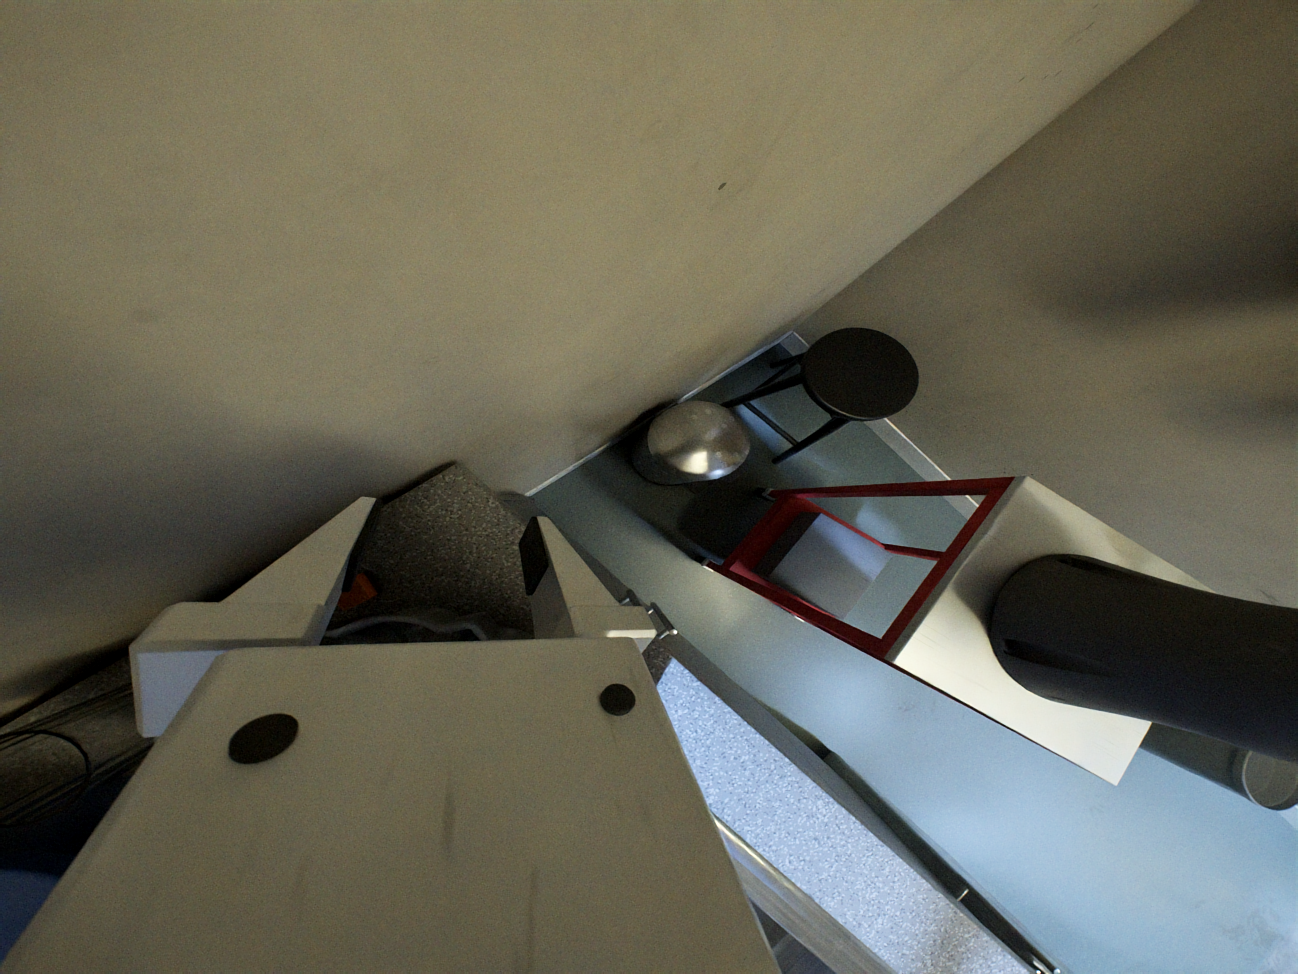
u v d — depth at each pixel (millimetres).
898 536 1427
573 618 97
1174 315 680
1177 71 506
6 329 90
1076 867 1397
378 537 360
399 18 81
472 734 58
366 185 107
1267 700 329
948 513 1466
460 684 64
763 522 1147
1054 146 626
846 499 1412
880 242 721
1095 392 856
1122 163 593
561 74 110
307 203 103
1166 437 829
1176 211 593
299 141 90
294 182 97
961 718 1391
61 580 193
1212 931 1449
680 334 473
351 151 98
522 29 95
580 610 100
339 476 273
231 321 120
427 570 363
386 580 357
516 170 130
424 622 268
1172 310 677
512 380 296
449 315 180
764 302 598
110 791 298
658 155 163
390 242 127
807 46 156
